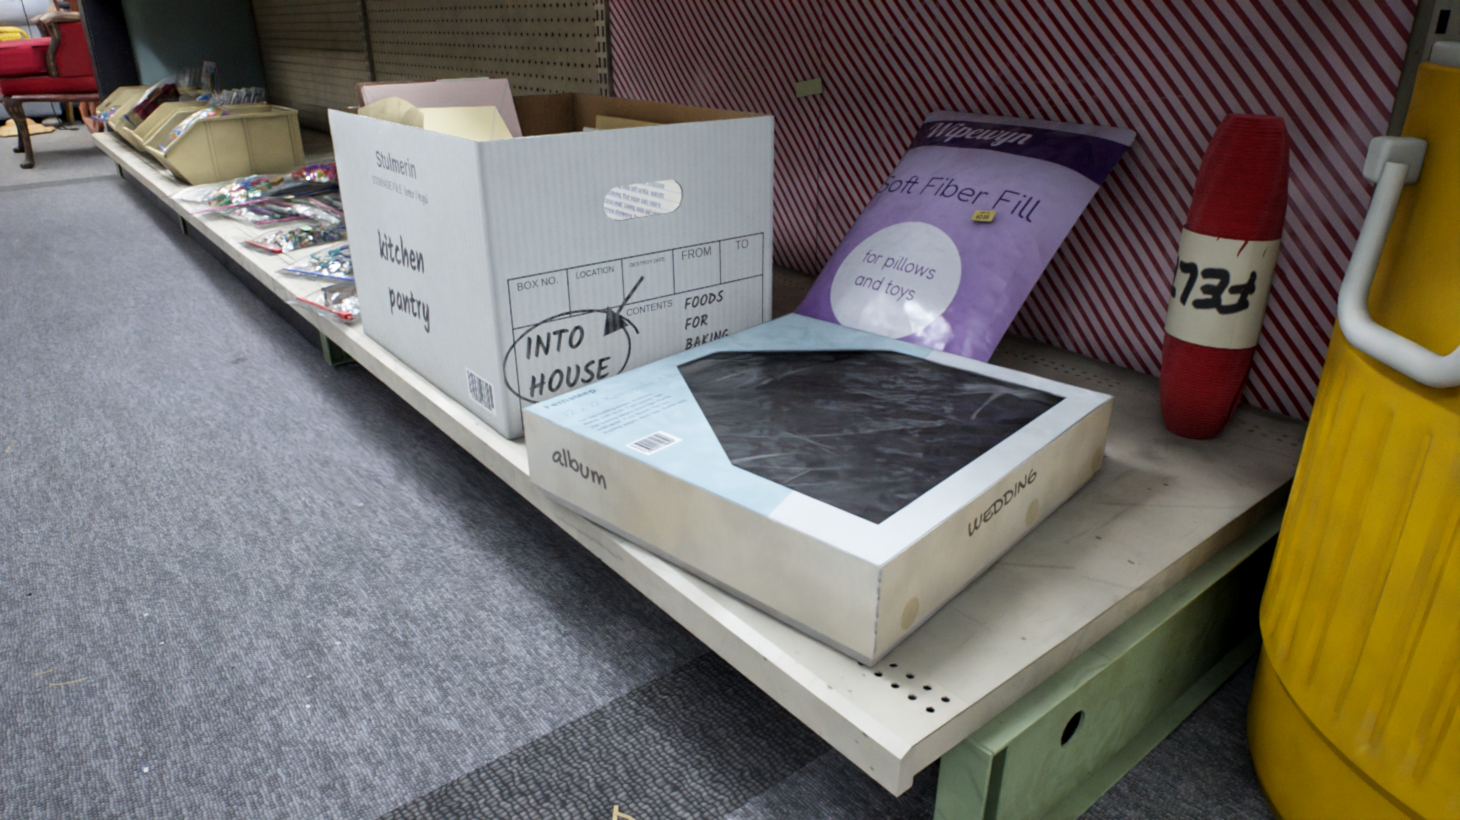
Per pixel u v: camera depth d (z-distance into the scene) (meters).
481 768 0.672
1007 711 0.524
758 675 0.552
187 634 0.816
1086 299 0.975
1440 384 0.434
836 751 0.688
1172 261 0.890
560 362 0.811
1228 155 0.709
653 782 0.660
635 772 0.669
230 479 1.092
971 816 0.517
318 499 1.047
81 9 3.008
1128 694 0.642
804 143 1.247
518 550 0.948
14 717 0.714
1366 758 0.513
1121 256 0.930
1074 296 0.986
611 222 0.801
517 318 0.771
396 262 0.921
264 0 3.122
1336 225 0.770
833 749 0.690
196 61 3.224
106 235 2.345
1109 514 0.684
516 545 0.957
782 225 1.323
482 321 0.782
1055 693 0.537
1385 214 0.481
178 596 0.870
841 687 0.510
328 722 0.715
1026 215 0.862
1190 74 0.832
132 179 2.957
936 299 0.864
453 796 0.647
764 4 1.238
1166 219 0.884
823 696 0.507
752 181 0.886
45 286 1.895
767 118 0.874
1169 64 0.845
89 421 1.251
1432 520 0.462
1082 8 0.895
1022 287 0.850
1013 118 0.979
